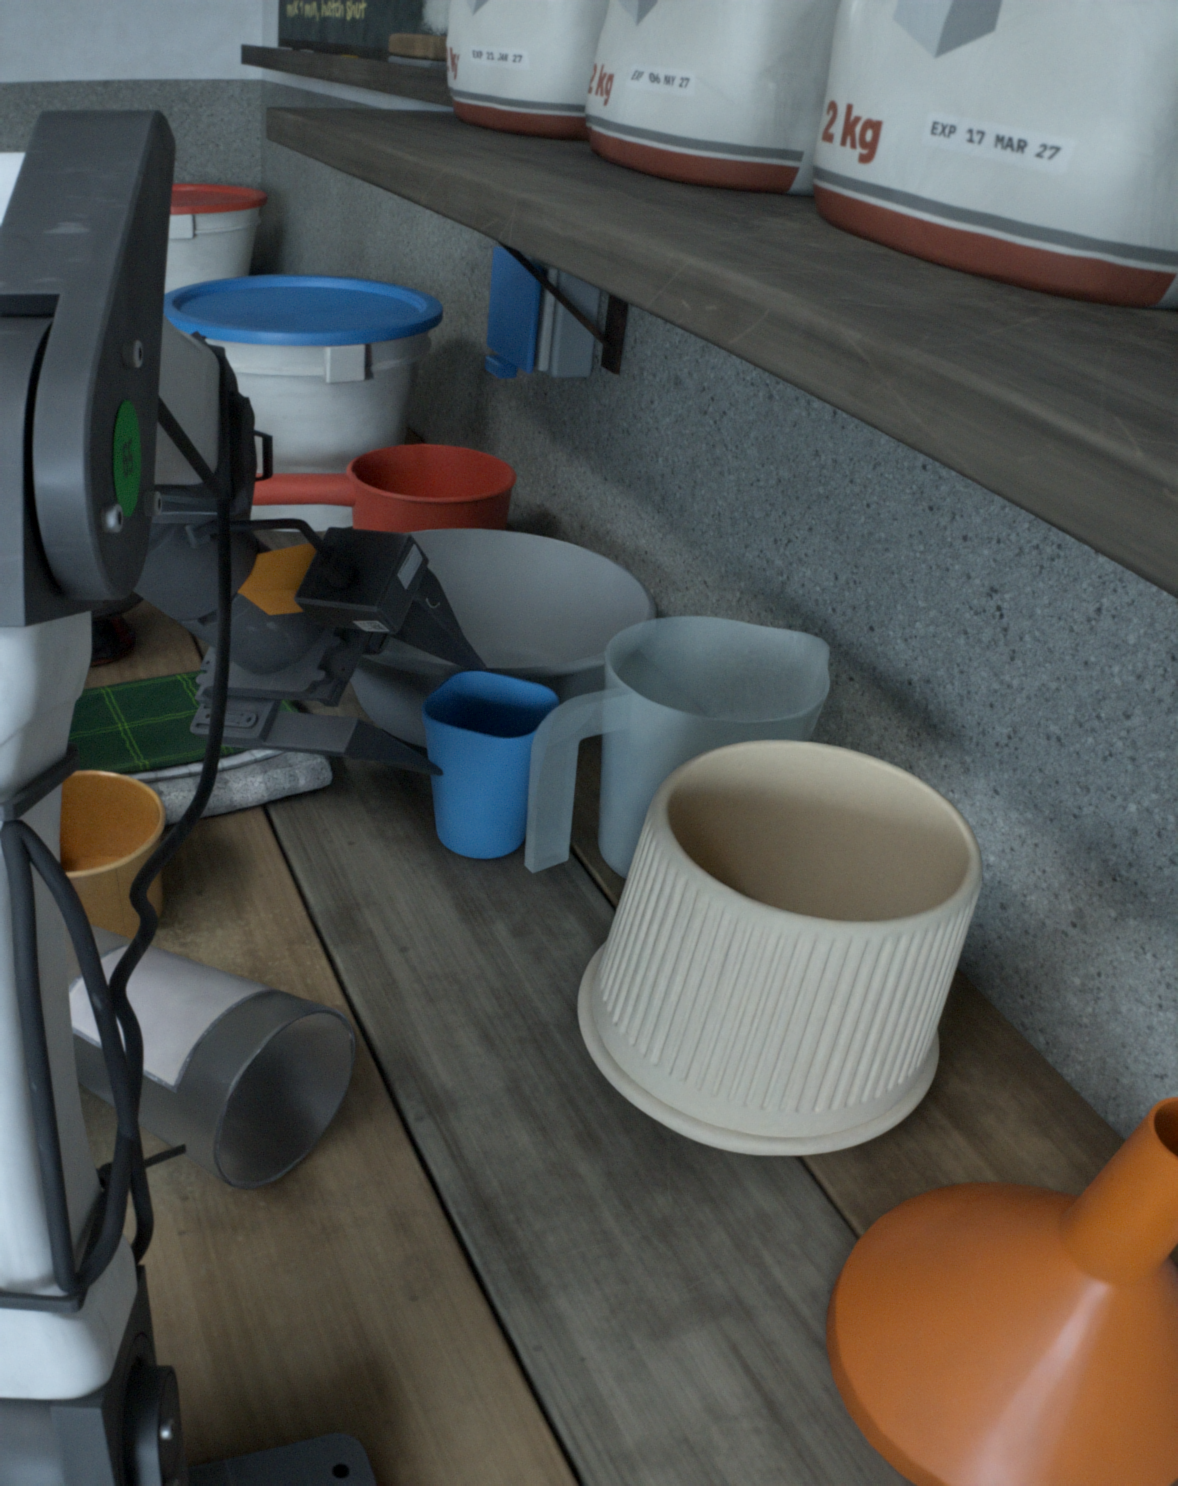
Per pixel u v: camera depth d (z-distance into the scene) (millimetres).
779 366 278
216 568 522
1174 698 484
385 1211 482
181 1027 457
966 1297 404
